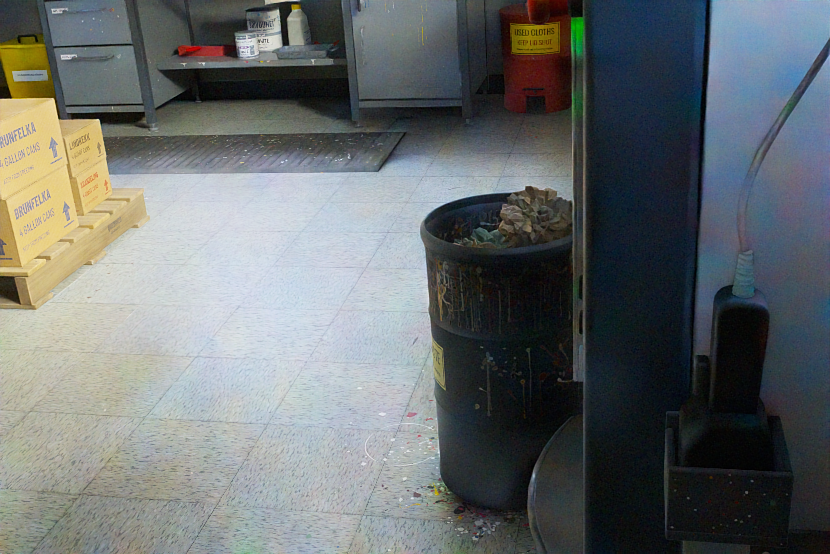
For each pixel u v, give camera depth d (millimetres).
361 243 3308
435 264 1818
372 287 2970
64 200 3199
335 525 1934
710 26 731
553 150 4135
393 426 2250
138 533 1951
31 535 1968
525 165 3972
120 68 4799
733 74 741
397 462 2118
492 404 1849
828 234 774
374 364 2527
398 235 3353
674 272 808
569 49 4645
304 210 3652
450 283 1795
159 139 4692
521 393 1834
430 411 2299
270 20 4952
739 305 677
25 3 5446
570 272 1786
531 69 4626
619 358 849
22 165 2970
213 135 4691
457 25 4397
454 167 4011
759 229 784
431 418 2269
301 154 4293
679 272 807
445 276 1800
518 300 1758
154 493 2072
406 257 3169
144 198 3913
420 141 4397
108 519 2000
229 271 3161
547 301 1775
